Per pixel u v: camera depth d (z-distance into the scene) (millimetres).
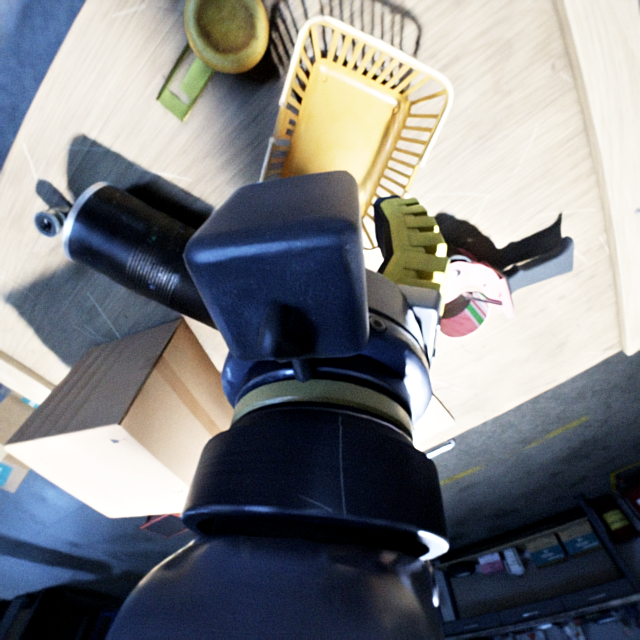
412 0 241
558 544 2678
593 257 397
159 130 299
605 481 2528
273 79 278
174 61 264
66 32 712
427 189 345
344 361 52
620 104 271
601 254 394
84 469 328
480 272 342
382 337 52
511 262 401
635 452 2228
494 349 495
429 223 102
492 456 2079
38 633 5568
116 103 281
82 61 257
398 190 345
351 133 305
